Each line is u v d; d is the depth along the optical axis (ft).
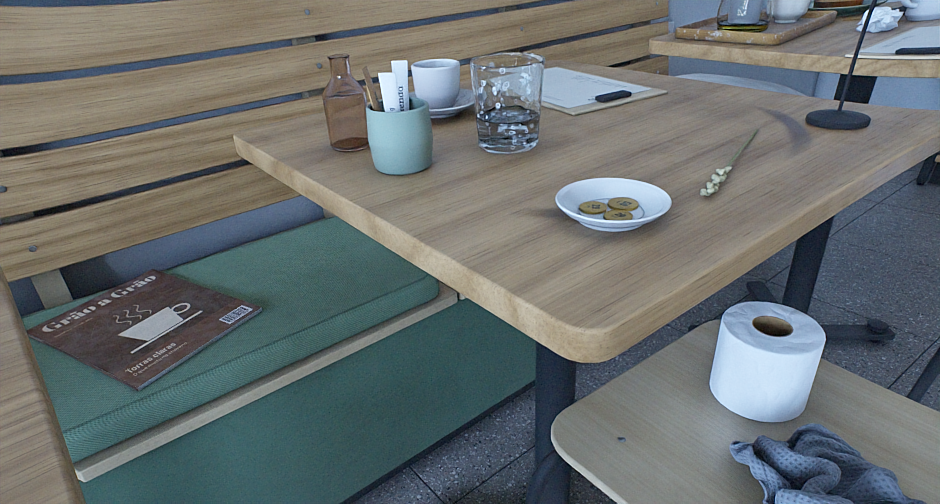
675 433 2.159
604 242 1.457
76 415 2.419
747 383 2.141
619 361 4.831
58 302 3.336
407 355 3.364
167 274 3.382
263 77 3.600
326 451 3.229
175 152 3.393
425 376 3.524
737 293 5.617
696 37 3.770
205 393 2.626
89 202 3.441
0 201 2.972
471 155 2.083
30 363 1.149
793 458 1.845
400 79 1.960
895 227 6.600
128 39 3.136
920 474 1.973
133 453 2.483
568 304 1.225
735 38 3.610
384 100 1.837
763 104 2.436
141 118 3.251
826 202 1.623
